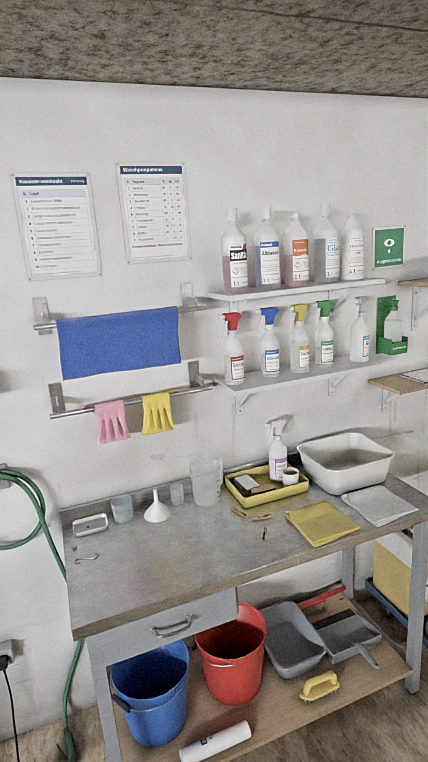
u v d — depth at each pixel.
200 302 1.665
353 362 1.829
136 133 1.457
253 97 1.563
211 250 1.635
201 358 1.718
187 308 1.530
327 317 1.747
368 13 1.087
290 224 1.605
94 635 1.247
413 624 1.758
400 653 1.902
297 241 1.588
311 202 1.732
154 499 1.657
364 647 1.898
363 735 1.713
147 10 1.000
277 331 1.808
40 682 1.791
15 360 1.484
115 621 1.225
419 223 1.934
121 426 1.559
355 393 2.022
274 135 1.620
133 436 1.692
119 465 1.699
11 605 1.674
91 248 1.486
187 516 1.651
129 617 1.238
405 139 1.815
